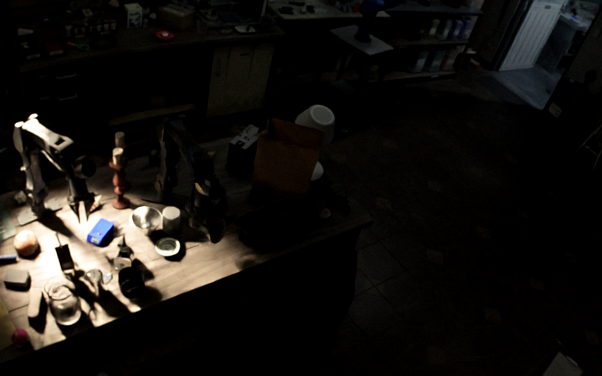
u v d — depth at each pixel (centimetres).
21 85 239.9
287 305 254.9
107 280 165.6
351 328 283.0
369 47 373.1
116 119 304.7
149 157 211.8
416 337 294.3
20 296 145.6
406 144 441.8
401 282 322.0
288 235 213.7
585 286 384.8
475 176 443.0
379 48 377.9
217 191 166.7
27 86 233.9
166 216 184.9
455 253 360.2
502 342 314.1
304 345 264.1
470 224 390.6
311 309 282.7
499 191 439.5
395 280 321.5
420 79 548.9
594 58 535.2
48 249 163.4
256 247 202.8
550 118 549.1
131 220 179.1
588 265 406.4
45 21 250.0
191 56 331.1
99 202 188.3
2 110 279.9
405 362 278.8
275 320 252.8
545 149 531.6
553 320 344.9
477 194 423.7
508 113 564.5
